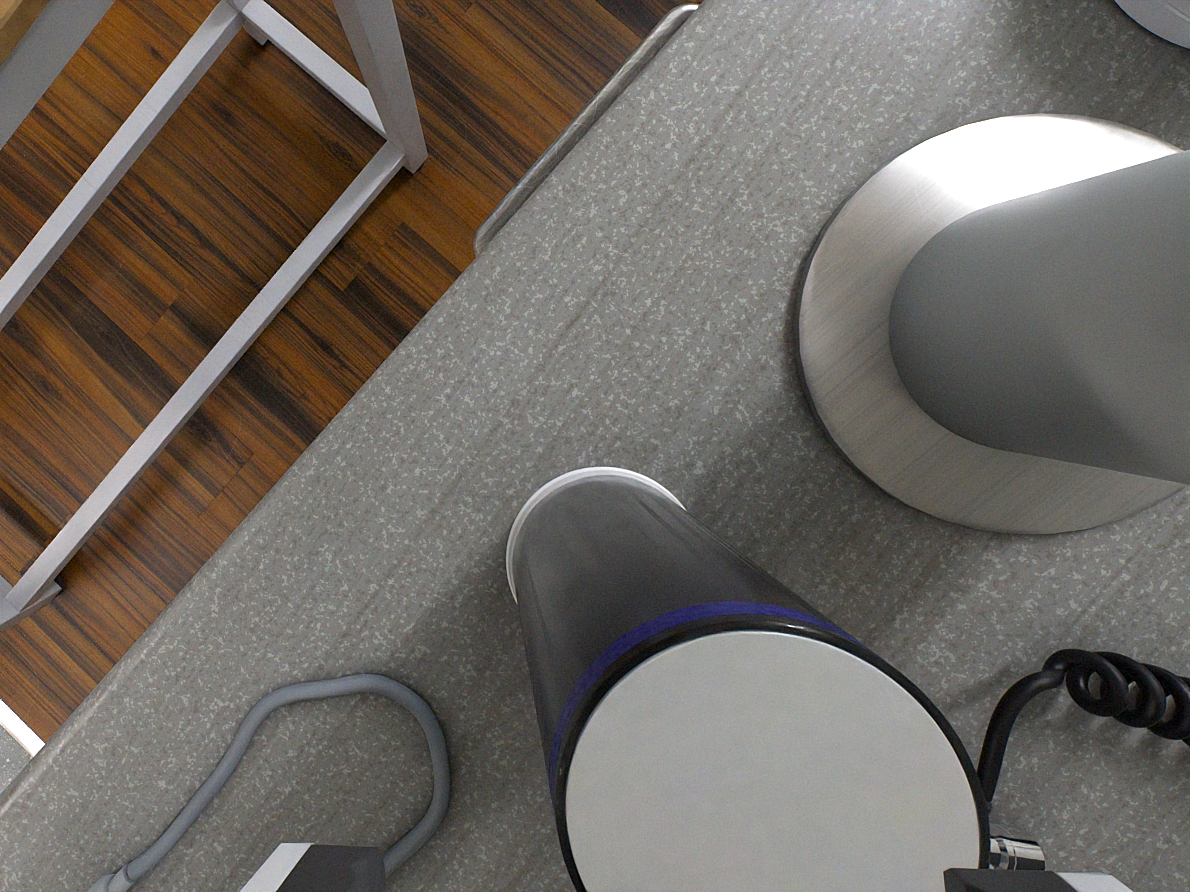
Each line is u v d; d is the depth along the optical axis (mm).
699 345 261
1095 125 238
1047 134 240
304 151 1190
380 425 276
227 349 1072
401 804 279
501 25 1145
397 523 276
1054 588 249
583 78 1132
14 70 351
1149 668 236
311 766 283
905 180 245
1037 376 187
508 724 273
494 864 275
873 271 247
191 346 1223
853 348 249
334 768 282
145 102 1077
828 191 254
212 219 1213
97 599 1257
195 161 1214
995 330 198
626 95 264
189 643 288
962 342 211
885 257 247
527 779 273
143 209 1227
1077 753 249
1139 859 248
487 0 1147
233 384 1216
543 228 266
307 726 283
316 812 283
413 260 1173
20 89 363
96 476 1251
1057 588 249
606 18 1125
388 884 281
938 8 248
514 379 269
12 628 1279
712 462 261
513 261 268
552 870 272
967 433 237
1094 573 247
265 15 1051
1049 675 233
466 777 276
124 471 1097
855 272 248
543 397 268
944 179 244
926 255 238
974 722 253
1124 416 168
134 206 1229
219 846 289
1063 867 251
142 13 1218
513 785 273
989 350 201
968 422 228
